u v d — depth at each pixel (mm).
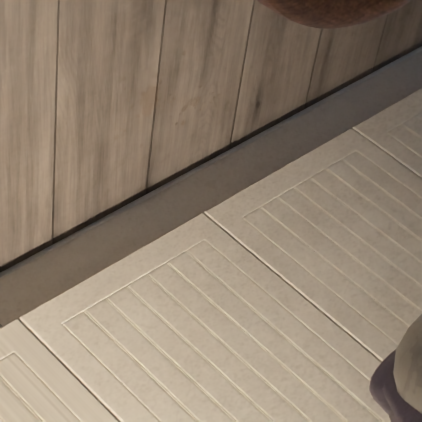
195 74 2241
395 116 2548
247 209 2273
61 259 2213
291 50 2446
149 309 2057
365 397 1968
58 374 1926
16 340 1967
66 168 2122
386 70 2792
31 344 1965
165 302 2070
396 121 2536
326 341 2049
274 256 2187
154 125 2244
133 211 2332
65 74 1961
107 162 2205
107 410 1886
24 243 2168
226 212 2260
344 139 2468
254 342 2030
